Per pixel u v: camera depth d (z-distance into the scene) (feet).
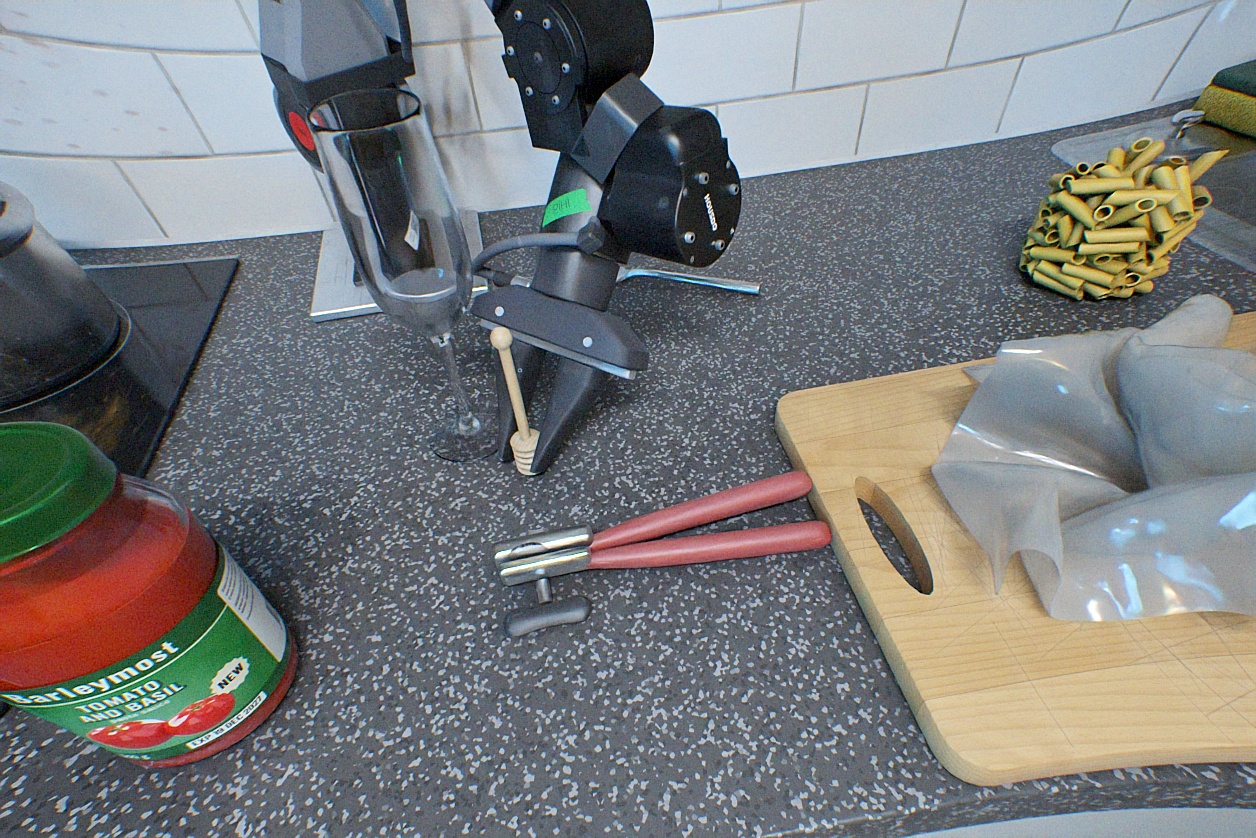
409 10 1.951
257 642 1.086
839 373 1.686
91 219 2.214
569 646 1.217
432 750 1.107
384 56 1.760
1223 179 2.279
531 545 1.203
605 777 1.064
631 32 1.182
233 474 1.554
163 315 1.966
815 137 2.385
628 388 1.690
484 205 2.352
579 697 1.152
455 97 2.112
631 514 1.414
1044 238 1.832
